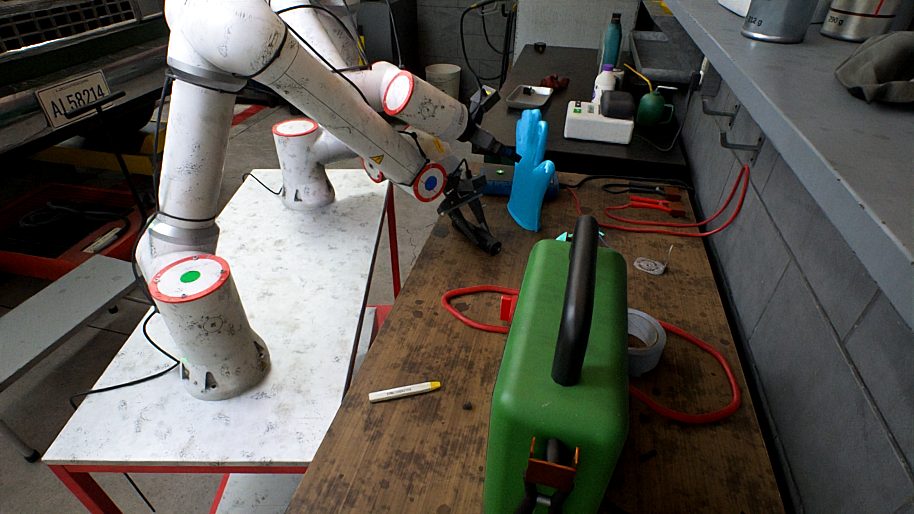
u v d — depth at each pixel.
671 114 1.517
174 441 0.737
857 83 0.363
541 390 0.441
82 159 2.884
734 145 0.979
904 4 0.582
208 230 0.820
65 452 0.717
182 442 0.736
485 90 0.913
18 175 3.185
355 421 0.696
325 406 0.794
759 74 0.413
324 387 0.825
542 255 0.616
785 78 0.404
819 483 0.613
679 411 0.714
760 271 0.883
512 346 0.494
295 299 1.010
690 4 0.734
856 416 0.564
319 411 0.786
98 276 1.840
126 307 2.133
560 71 2.082
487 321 0.869
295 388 0.823
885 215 0.219
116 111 2.262
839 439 0.588
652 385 0.754
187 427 0.757
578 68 2.126
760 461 0.648
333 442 0.668
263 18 0.619
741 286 0.959
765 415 0.783
